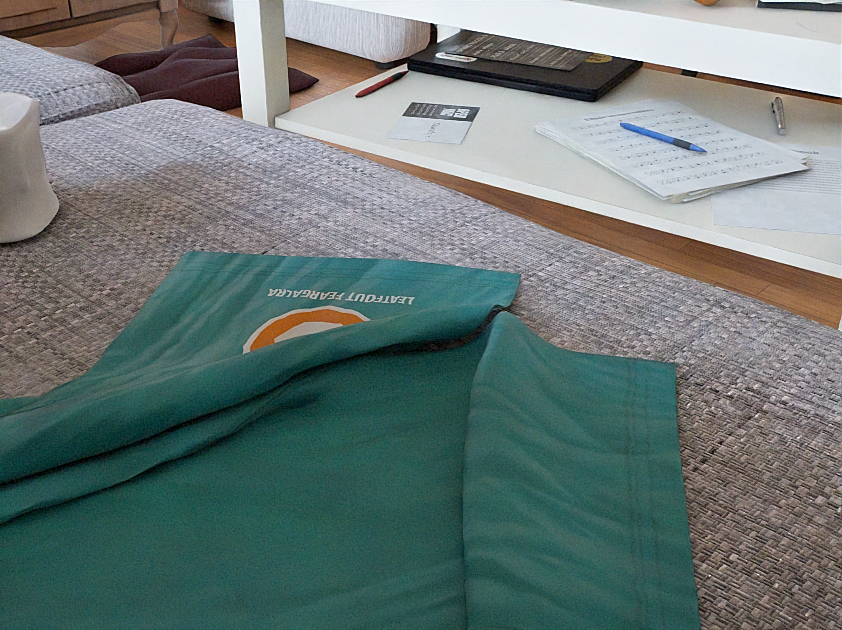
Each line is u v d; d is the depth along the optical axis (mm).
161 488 428
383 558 384
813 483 426
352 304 557
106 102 909
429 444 446
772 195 1206
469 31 1763
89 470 424
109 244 634
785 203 1186
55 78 909
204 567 380
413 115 1443
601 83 1514
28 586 374
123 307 572
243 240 632
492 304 511
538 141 1359
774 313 557
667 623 353
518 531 372
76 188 698
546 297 564
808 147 1343
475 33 1752
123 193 693
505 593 343
